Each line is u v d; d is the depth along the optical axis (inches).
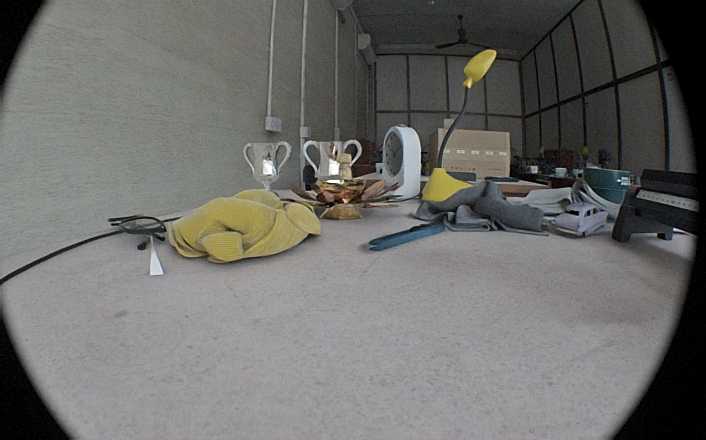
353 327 5.89
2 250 17.55
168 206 47.23
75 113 27.44
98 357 3.78
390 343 5.27
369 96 264.51
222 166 63.02
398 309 6.63
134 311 5.70
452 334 5.41
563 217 12.47
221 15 55.59
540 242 11.54
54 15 20.04
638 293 5.45
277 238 10.16
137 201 40.14
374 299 7.19
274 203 13.48
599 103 126.79
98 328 4.66
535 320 5.47
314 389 4.00
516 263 9.20
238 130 68.34
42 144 23.03
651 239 10.12
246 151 26.93
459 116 23.20
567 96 167.54
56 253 8.37
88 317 4.95
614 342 3.89
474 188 16.30
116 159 35.54
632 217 10.09
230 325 5.74
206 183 57.79
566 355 4.03
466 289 7.51
